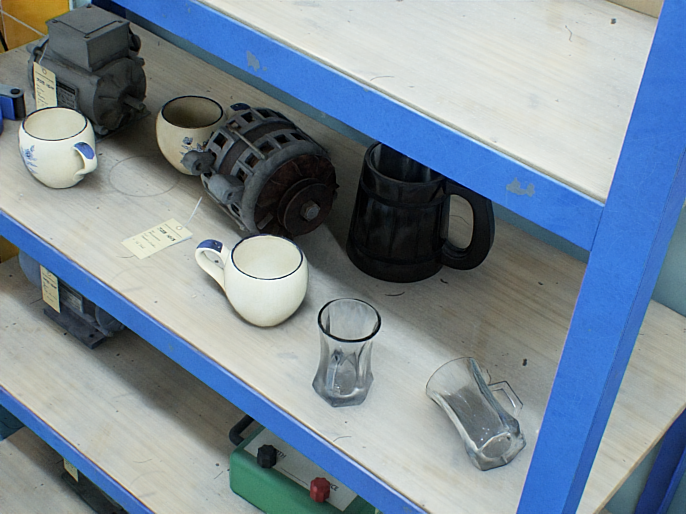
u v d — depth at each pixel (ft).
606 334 2.568
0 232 4.523
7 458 6.738
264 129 4.267
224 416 5.344
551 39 2.969
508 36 2.962
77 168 4.469
